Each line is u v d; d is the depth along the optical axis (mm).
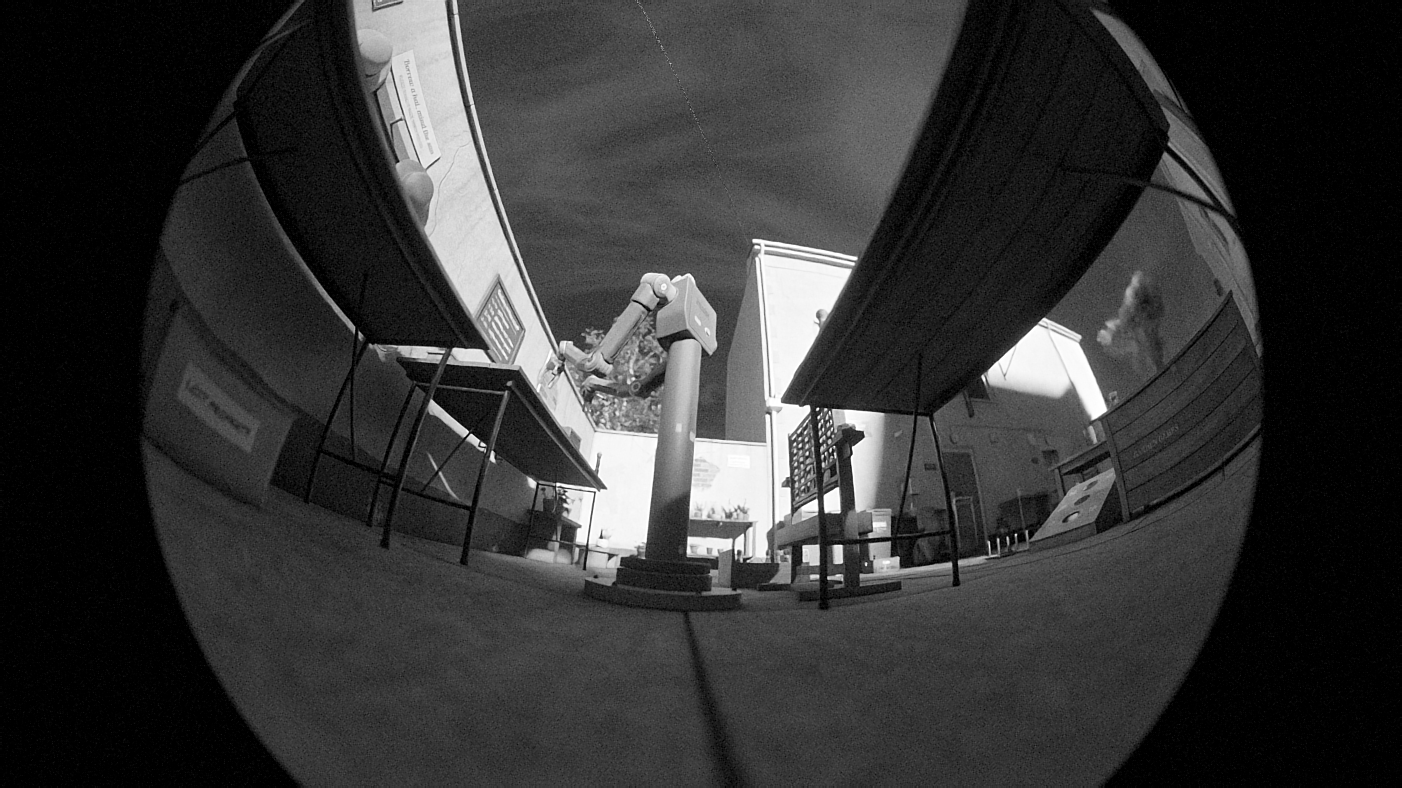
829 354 928
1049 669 103
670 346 1498
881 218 553
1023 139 306
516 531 2507
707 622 636
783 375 5854
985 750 60
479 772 61
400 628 190
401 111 729
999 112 287
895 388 1095
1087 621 135
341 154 330
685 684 253
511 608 460
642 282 1463
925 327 806
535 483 2934
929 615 481
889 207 527
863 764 92
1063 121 224
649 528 1107
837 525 1236
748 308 8104
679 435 1251
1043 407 6148
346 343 848
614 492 4632
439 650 186
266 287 403
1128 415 712
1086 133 208
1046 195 377
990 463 5249
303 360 629
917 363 954
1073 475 5166
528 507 2769
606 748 120
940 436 5480
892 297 731
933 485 4981
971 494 4912
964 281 642
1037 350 7267
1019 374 6603
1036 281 575
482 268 1791
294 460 582
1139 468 601
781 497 4778
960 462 5232
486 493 2058
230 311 260
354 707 52
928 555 3553
